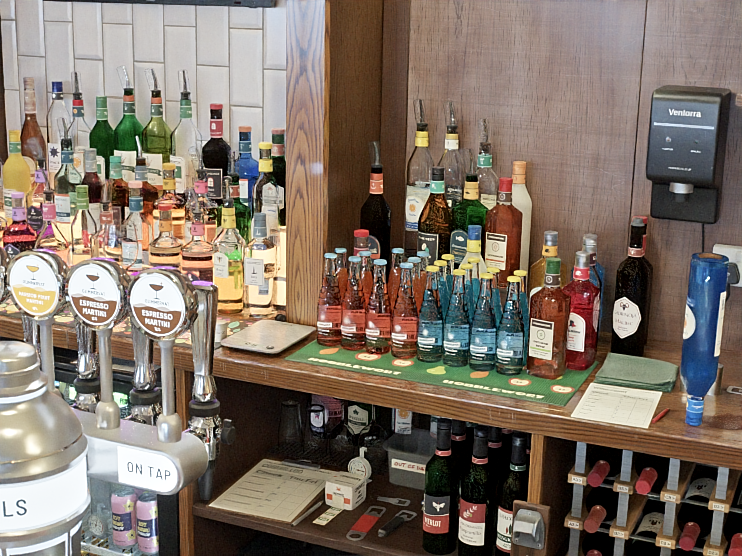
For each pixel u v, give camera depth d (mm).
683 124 2433
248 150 2986
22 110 3336
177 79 3096
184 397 2607
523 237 2731
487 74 2741
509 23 2691
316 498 2740
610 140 2657
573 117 2680
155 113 3068
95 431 1164
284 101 2978
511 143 2756
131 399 1226
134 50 3135
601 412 2247
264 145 2846
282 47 2945
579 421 2211
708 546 2293
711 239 2614
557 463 2419
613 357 2526
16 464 1038
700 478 2469
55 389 1203
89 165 3074
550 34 2657
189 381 2615
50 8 3212
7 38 3299
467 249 2638
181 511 2687
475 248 2627
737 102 2349
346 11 2630
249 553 2923
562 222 2749
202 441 1191
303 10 2546
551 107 2696
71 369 2738
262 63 2984
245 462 2916
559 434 2234
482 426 2416
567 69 2660
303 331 2659
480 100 2763
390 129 2874
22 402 1060
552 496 2415
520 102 2724
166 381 1129
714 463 2120
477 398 2310
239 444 2875
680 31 2537
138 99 3162
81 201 2999
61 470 1064
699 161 2436
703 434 2149
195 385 1192
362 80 2757
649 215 2659
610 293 2740
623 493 2355
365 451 2832
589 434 2209
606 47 2611
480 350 2446
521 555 2328
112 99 3201
